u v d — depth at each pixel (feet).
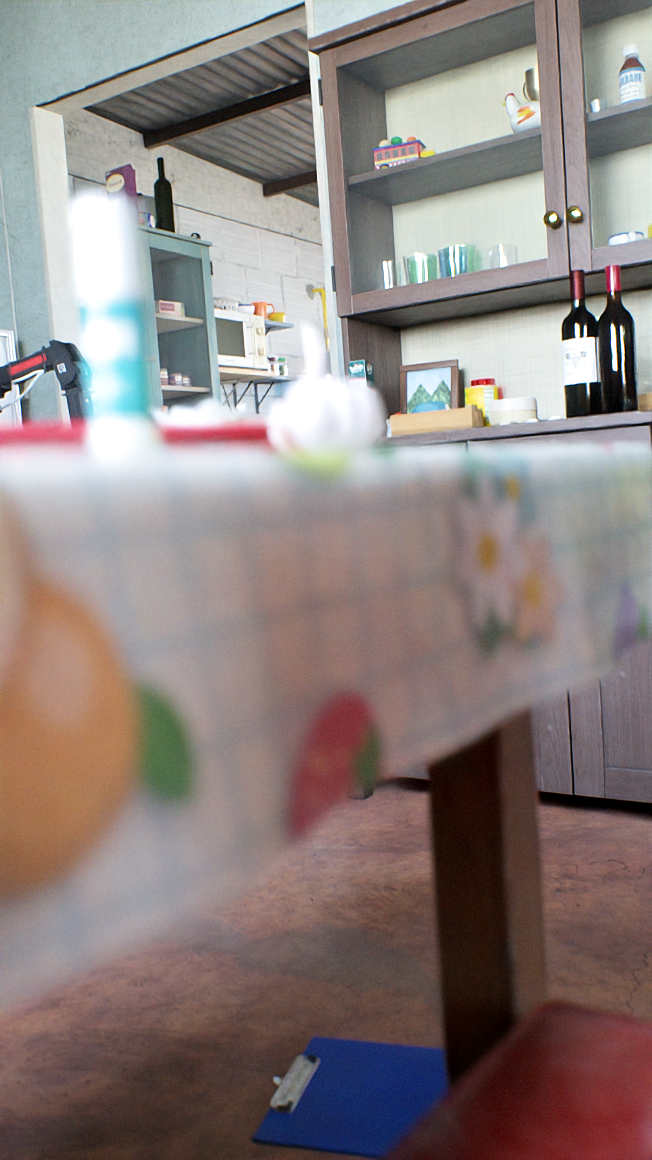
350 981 5.181
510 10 7.193
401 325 8.837
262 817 0.995
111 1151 3.962
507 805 2.102
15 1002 5.217
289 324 17.461
